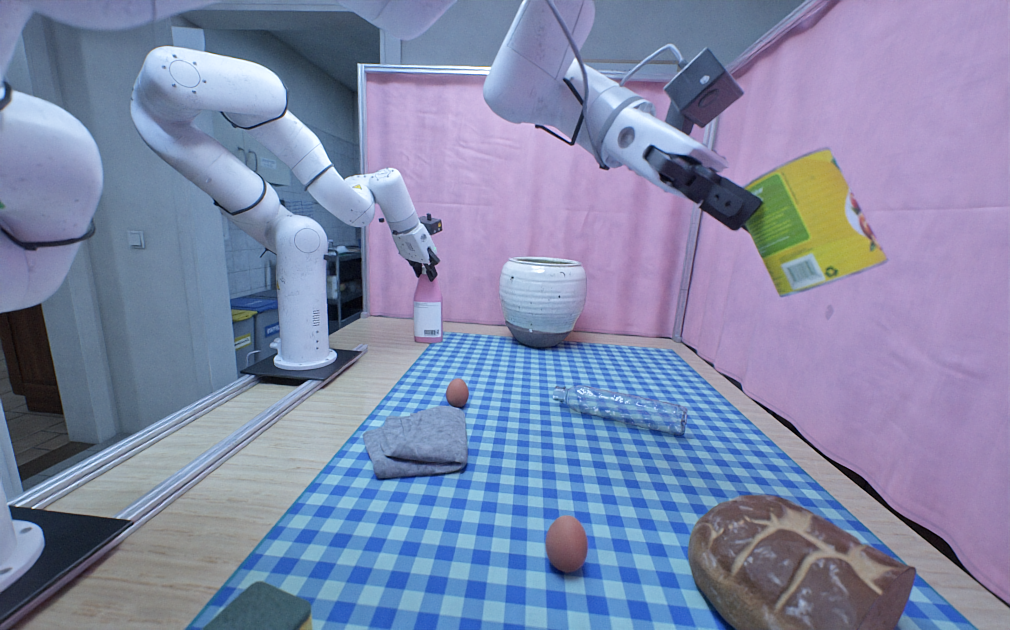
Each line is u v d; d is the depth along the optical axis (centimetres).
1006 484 41.9
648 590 39.9
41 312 216.9
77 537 39.3
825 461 65.1
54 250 35.5
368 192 89.0
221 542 42.9
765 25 147.0
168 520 45.4
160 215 187.5
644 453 64.3
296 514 47.3
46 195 31.5
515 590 39.1
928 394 50.9
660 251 128.2
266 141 76.2
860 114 66.0
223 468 55.0
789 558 34.4
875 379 59.8
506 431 68.7
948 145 51.3
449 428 62.7
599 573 41.6
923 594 41.2
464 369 95.9
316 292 83.3
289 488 51.8
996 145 45.7
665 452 64.9
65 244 35.4
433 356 103.7
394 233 96.6
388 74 124.5
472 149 127.4
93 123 181.0
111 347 206.1
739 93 39.0
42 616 34.3
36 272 35.2
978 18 48.6
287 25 174.0
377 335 119.3
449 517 48.2
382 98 126.7
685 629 36.2
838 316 67.0
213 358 202.5
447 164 128.8
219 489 50.9
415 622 35.5
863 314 61.4
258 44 297.5
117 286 198.0
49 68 173.3
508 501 51.5
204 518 46.0
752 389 88.7
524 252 132.0
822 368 69.7
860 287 62.4
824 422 67.8
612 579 40.9
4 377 274.4
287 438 63.0
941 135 52.1
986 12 47.9
